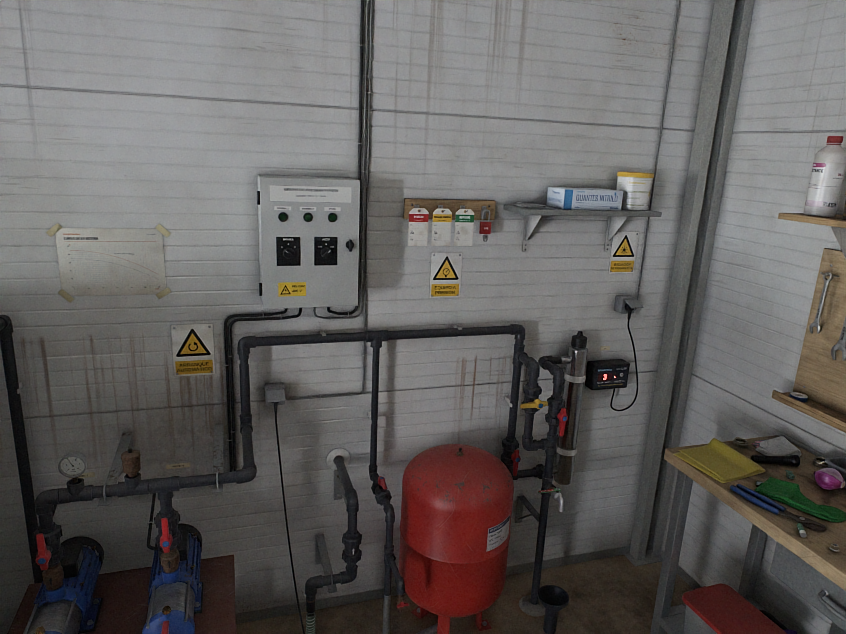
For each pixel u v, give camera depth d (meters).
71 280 1.878
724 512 2.493
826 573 1.523
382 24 1.953
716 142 2.438
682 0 2.241
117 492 1.665
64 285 1.876
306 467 2.282
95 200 1.842
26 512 1.954
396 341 2.257
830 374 1.995
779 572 1.696
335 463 2.277
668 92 2.321
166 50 1.794
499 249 2.283
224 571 2.092
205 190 1.926
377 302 2.195
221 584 2.030
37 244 1.827
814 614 2.117
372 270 2.158
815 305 2.038
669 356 2.583
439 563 2.069
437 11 1.993
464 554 2.050
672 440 2.713
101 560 2.000
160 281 1.956
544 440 2.319
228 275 2.016
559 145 2.245
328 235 1.909
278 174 1.979
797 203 2.122
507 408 2.480
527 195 2.259
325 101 1.963
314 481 2.307
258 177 1.882
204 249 1.972
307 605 2.094
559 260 2.372
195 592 1.820
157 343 2.005
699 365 2.599
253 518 2.272
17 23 1.673
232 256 2.003
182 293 1.987
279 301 1.917
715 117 2.342
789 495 1.794
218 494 2.207
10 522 2.015
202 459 2.154
